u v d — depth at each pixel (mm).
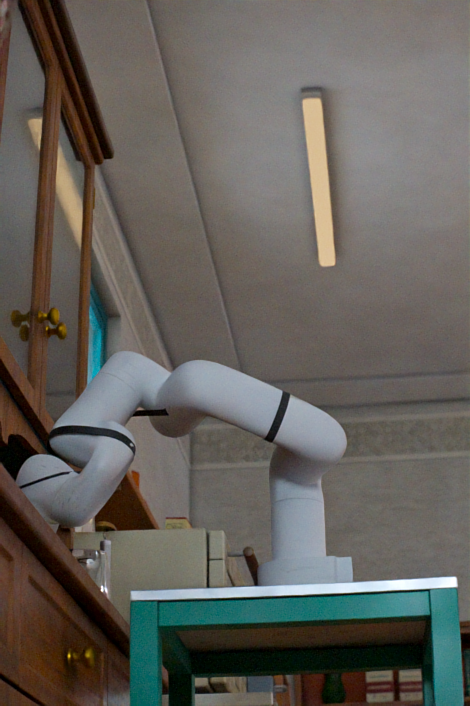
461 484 6690
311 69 4351
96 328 4997
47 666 1675
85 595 1836
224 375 1994
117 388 2036
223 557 2897
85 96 2811
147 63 4268
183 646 2099
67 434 1991
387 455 6788
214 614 1842
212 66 4330
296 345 6301
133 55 4228
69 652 1774
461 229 5323
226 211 5179
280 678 5324
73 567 1743
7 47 2237
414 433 6821
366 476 6758
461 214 5216
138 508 4003
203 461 6872
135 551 2915
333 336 6217
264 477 6809
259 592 1847
